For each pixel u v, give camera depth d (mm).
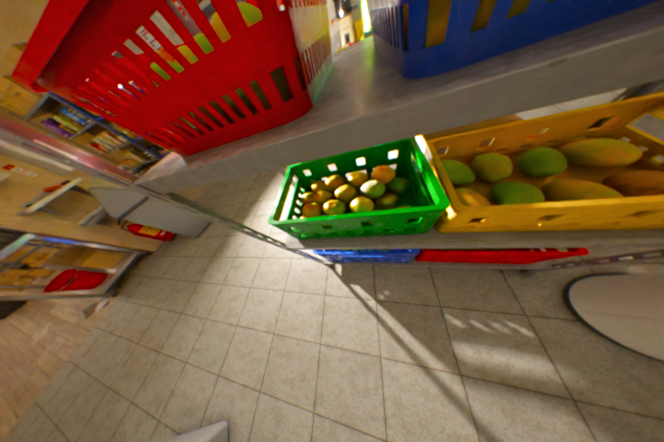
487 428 513
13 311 2146
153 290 1464
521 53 89
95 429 906
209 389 838
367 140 126
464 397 563
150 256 1842
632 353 508
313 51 158
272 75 133
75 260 1643
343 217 361
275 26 98
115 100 141
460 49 94
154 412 859
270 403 724
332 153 141
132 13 89
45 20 90
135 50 1782
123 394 974
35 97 2052
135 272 1745
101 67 116
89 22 93
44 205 1274
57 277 1494
